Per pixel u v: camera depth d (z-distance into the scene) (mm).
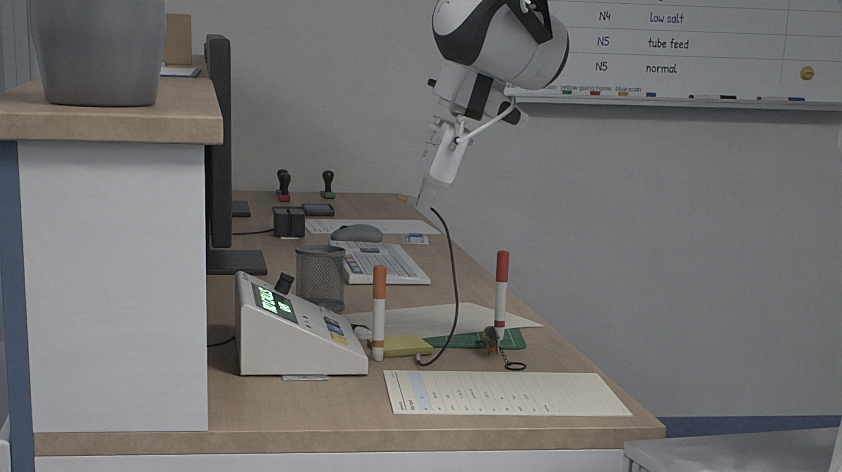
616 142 3863
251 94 3673
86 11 1465
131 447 1564
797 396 4191
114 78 1501
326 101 3708
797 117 3920
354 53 3680
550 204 3889
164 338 1531
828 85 3891
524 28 1667
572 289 3977
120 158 1464
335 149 3751
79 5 1464
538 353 2003
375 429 1603
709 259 4012
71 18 1468
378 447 1609
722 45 3810
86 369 1528
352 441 1602
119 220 1484
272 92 3679
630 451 1557
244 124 3694
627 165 3888
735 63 3831
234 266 2539
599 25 3742
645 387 4106
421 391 1765
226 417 1628
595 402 1743
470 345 2027
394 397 1732
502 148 3820
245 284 1918
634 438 1655
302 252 2198
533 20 1638
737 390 4154
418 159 3794
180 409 1559
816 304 4107
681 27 3777
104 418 1548
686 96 3839
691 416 4158
